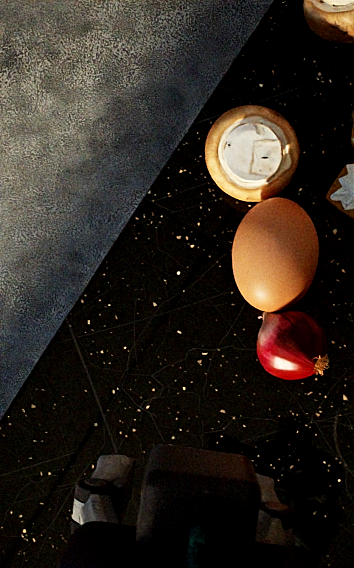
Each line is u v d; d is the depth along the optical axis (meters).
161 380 0.377
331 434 0.354
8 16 1.499
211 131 0.364
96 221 1.370
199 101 1.370
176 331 0.380
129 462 0.249
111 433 0.378
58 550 0.373
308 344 0.333
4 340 1.371
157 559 0.134
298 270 0.335
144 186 1.365
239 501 0.134
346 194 0.365
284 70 0.392
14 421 0.391
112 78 1.419
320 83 0.386
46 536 0.376
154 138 1.377
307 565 0.346
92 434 0.380
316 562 0.345
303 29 0.394
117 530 0.157
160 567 0.134
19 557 0.377
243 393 0.367
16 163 1.432
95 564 0.140
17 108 1.454
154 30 1.416
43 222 1.396
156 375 0.378
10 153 1.437
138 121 1.390
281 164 0.359
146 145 1.378
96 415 0.382
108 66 1.422
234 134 0.349
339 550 0.344
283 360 0.335
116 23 1.439
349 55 0.385
